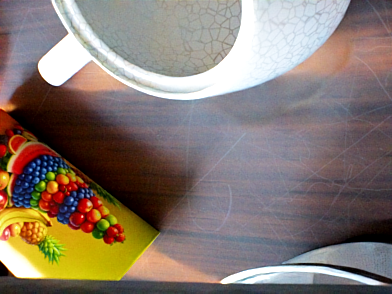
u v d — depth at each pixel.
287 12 0.334
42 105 0.549
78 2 0.391
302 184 0.485
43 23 0.505
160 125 0.510
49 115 0.552
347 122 0.445
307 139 0.464
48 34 0.509
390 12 0.395
